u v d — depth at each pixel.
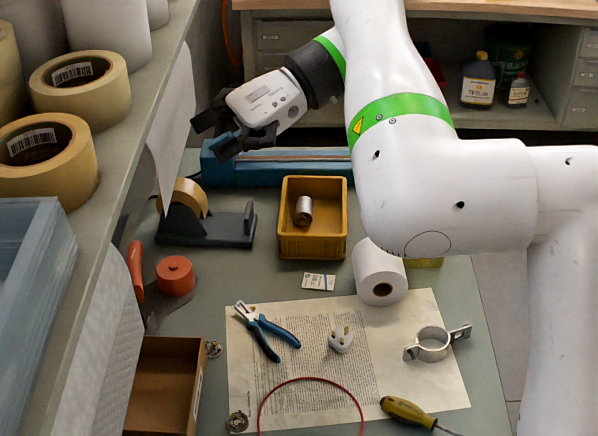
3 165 0.518
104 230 0.526
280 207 1.413
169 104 1.038
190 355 1.184
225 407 1.112
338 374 1.163
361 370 1.169
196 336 1.236
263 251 1.417
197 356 1.185
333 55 0.985
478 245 0.661
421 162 0.644
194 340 1.155
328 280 1.340
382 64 0.740
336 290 1.326
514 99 2.991
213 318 1.271
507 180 0.637
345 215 1.390
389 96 0.704
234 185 1.585
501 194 0.635
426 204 0.632
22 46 0.707
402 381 1.148
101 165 0.597
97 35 0.697
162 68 0.747
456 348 1.204
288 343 1.220
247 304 1.298
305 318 1.268
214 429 1.077
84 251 0.506
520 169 0.641
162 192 0.988
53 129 0.575
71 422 0.571
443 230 0.641
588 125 2.896
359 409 1.100
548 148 0.681
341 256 1.385
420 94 0.705
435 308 1.282
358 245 1.306
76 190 0.540
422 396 1.122
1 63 0.612
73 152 0.529
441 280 1.342
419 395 1.124
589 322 0.674
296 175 1.502
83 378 0.611
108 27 0.694
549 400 0.699
